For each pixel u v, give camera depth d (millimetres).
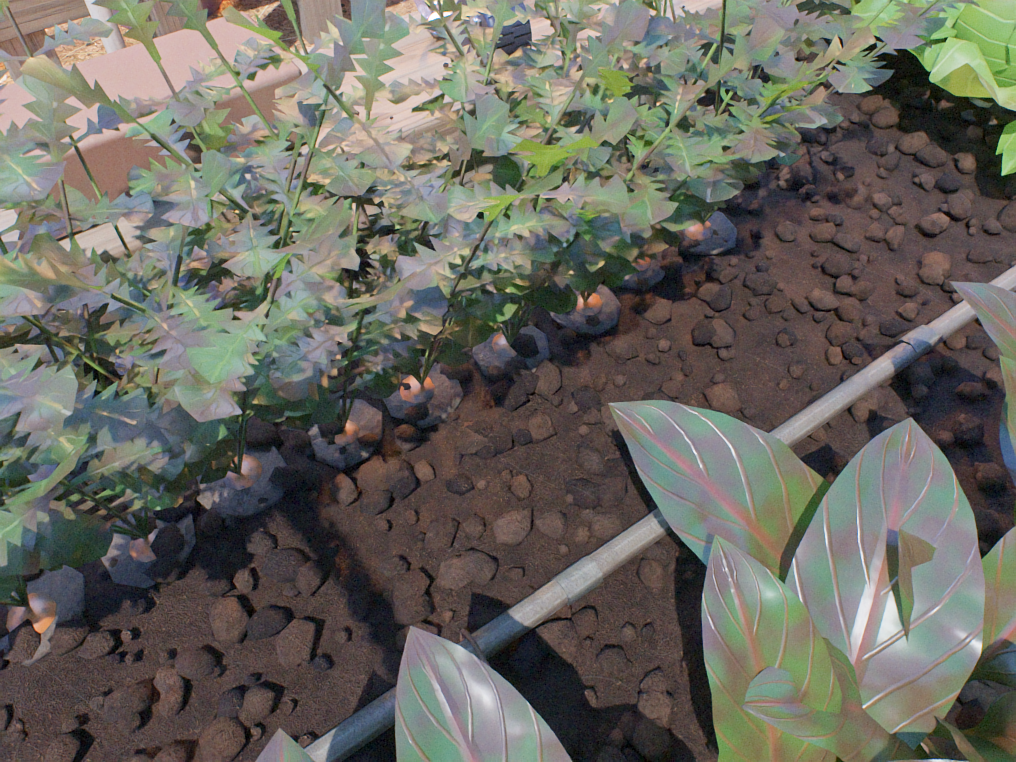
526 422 503
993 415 523
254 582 450
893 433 359
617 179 323
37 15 1331
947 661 317
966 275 592
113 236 486
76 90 276
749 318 567
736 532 351
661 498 347
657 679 409
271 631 422
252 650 429
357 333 333
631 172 413
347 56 308
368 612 442
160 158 483
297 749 293
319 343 311
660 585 439
